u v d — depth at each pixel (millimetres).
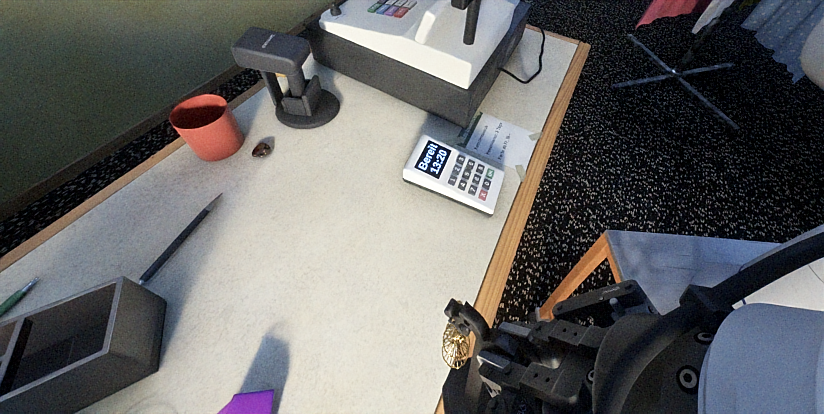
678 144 1932
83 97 1505
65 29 1383
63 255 550
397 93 776
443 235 591
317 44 801
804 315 124
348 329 500
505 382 220
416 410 454
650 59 2382
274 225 586
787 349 113
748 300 644
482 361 257
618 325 168
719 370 118
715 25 1983
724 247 830
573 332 213
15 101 1356
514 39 872
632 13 2804
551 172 1744
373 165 671
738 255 821
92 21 1435
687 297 146
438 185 611
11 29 1280
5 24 1266
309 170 656
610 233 824
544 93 841
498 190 626
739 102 2189
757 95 2242
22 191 1478
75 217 585
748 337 121
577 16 2731
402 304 522
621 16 2766
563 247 1502
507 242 591
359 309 515
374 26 716
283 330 497
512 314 1325
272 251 560
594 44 2497
